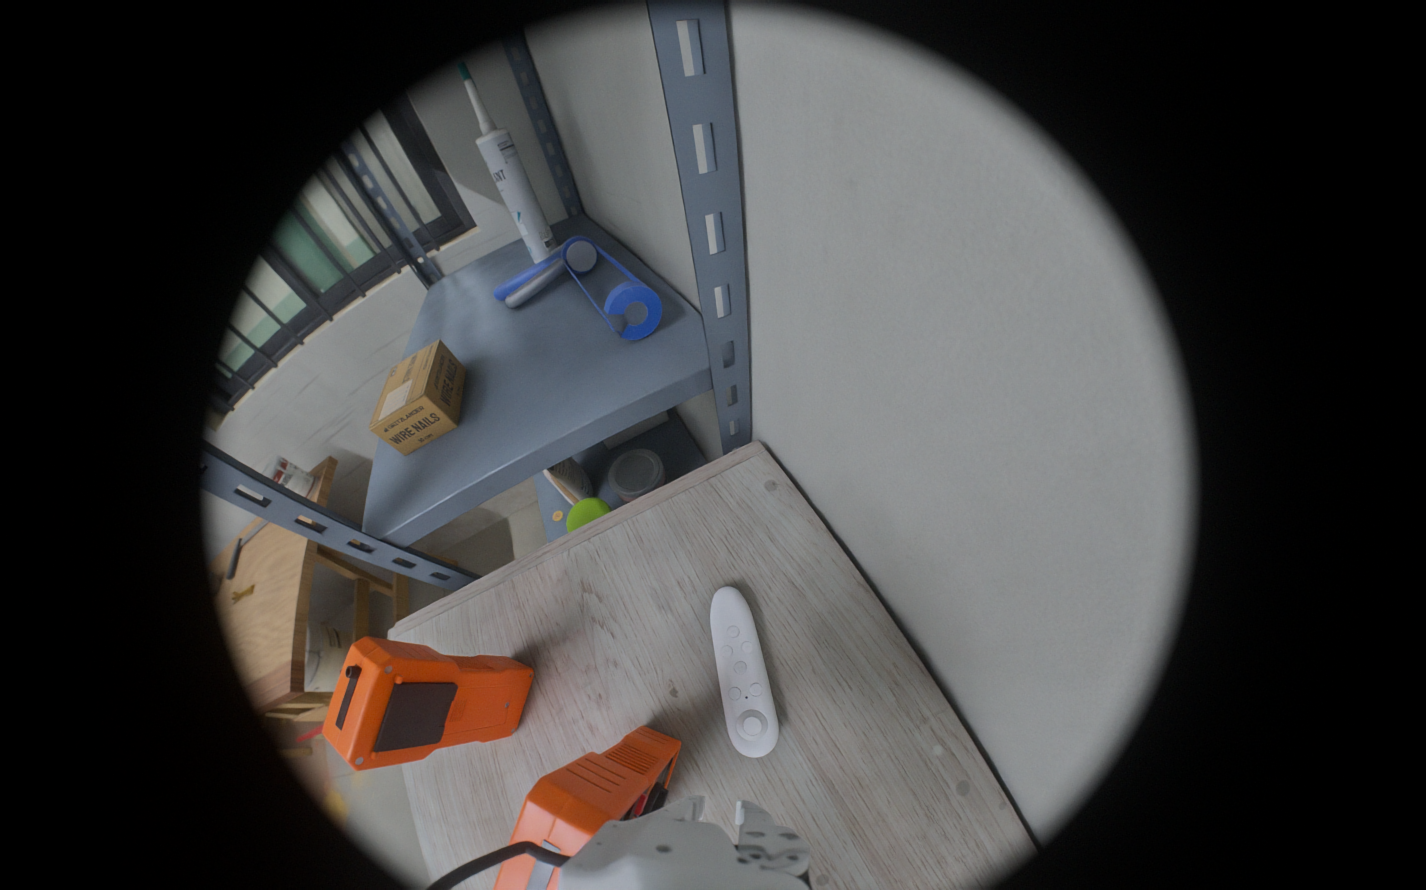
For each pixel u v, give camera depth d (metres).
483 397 0.304
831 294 0.153
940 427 0.131
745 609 0.239
